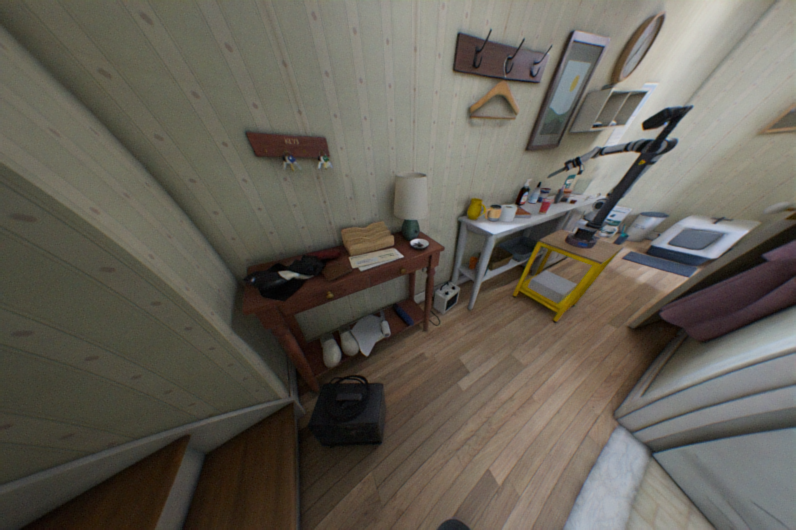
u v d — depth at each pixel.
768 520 0.843
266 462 0.848
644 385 1.228
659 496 0.984
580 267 2.395
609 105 1.720
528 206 1.752
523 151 1.542
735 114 2.432
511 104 1.217
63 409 0.589
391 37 0.802
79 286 0.480
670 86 2.196
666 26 1.675
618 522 0.911
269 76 0.689
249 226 0.850
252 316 0.949
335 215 1.013
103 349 0.554
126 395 0.634
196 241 0.733
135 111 0.619
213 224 0.794
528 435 1.078
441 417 1.117
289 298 0.755
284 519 0.748
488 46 0.999
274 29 0.659
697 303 1.186
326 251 0.962
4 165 0.389
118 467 0.723
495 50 1.027
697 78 2.389
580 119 1.646
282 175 0.820
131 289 0.513
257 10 0.635
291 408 0.985
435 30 0.869
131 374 0.610
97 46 0.571
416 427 1.078
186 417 0.766
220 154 0.714
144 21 0.578
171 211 0.677
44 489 0.658
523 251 2.020
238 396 0.835
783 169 2.355
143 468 0.730
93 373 0.572
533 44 1.146
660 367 1.309
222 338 0.675
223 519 0.762
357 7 0.726
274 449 0.875
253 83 0.679
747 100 2.388
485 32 0.980
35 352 0.511
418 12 0.816
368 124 0.890
